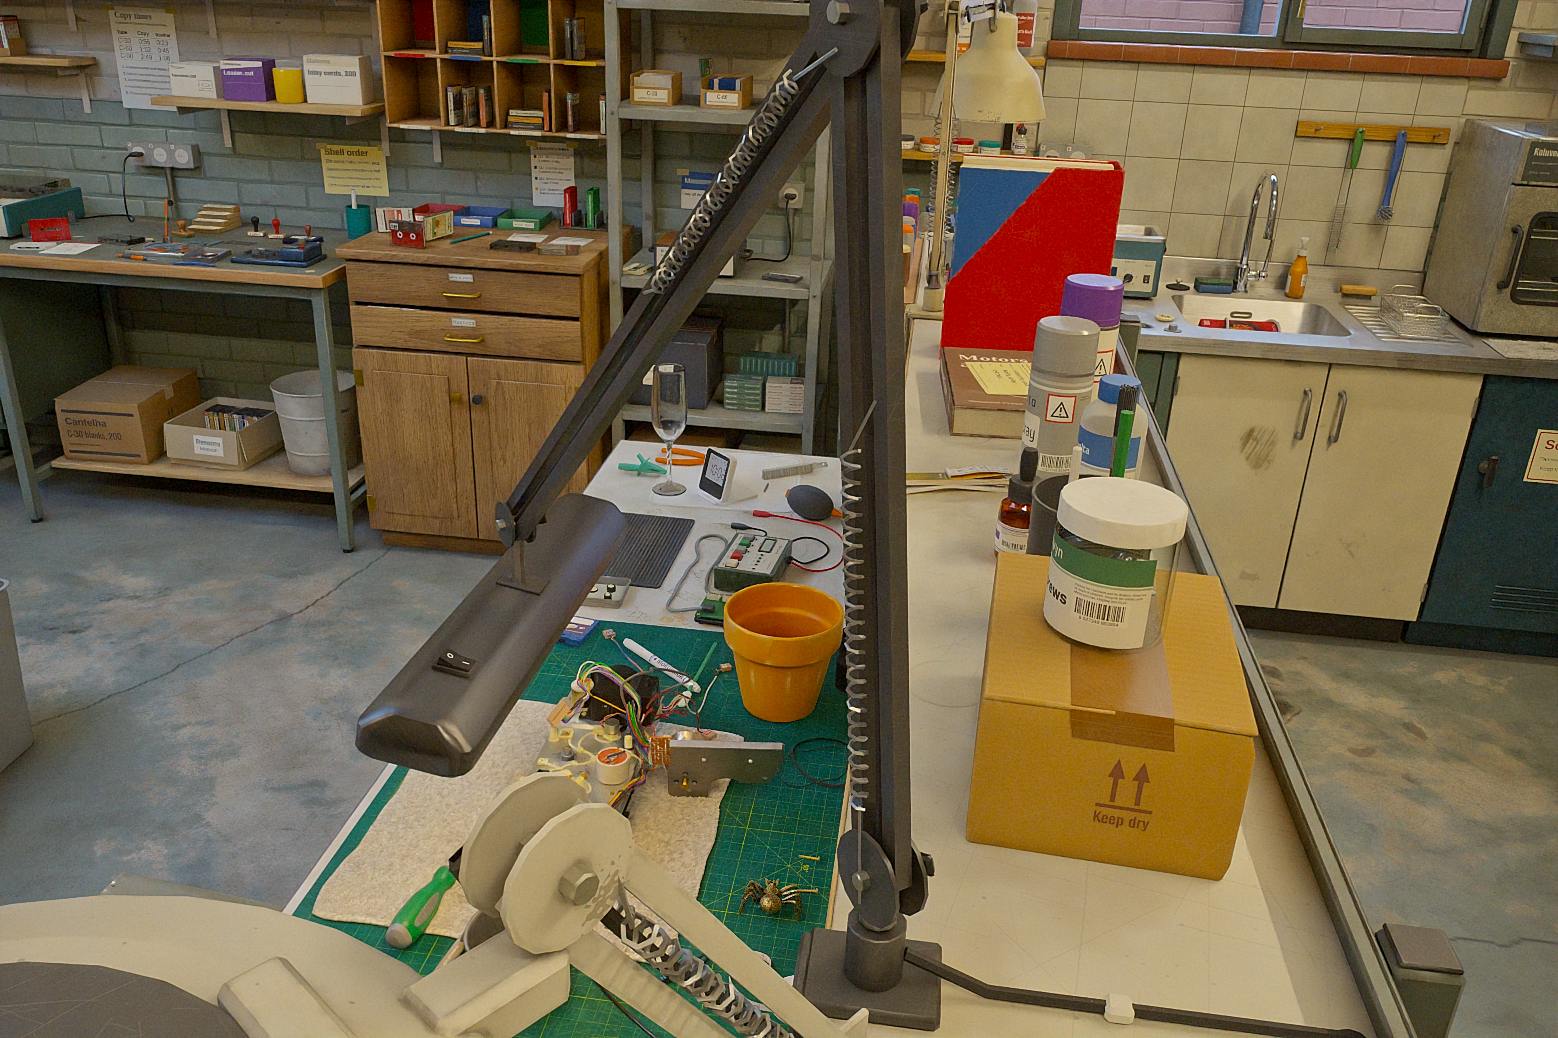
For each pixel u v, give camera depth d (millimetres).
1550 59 3329
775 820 1316
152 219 3997
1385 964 536
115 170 4022
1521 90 3370
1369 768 2920
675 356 3591
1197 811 607
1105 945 580
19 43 3833
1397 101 3411
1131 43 3457
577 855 262
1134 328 1491
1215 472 3285
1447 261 3418
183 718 2941
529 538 849
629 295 3883
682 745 1258
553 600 861
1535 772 2928
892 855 510
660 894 294
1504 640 3431
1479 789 2859
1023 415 1189
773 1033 345
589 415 698
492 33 3454
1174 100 3489
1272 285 3642
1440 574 3313
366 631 3341
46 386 3913
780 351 3948
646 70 3482
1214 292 3564
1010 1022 535
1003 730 612
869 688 510
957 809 669
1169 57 3428
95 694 3021
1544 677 3332
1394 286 3344
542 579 874
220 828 2583
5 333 3720
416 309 3463
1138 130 3533
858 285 463
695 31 3606
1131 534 615
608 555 983
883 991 538
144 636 3278
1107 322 1063
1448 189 3454
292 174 3945
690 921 307
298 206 3984
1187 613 691
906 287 1756
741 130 3696
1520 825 2741
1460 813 2774
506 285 3388
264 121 3893
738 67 3626
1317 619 3483
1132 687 617
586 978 1105
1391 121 3433
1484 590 3314
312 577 3614
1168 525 617
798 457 2284
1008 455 1156
